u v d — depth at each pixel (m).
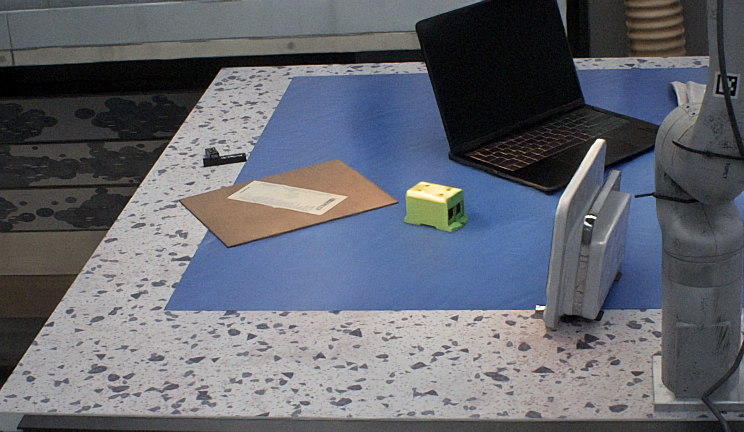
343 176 2.463
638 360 1.863
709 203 1.638
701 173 1.618
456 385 1.844
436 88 2.471
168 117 3.445
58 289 3.588
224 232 2.297
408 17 3.071
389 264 2.162
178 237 2.303
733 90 1.589
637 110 2.648
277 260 2.201
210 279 2.161
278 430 1.785
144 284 2.163
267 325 2.022
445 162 2.493
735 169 1.620
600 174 2.057
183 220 2.360
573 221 1.921
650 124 2.547
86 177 3.507
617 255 2.027
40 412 1.856
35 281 3.591
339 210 2.340
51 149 3.500
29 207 3.544
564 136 2.529
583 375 1.841
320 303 2.068
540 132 2.552
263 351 1.958
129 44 3.163
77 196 3.521
